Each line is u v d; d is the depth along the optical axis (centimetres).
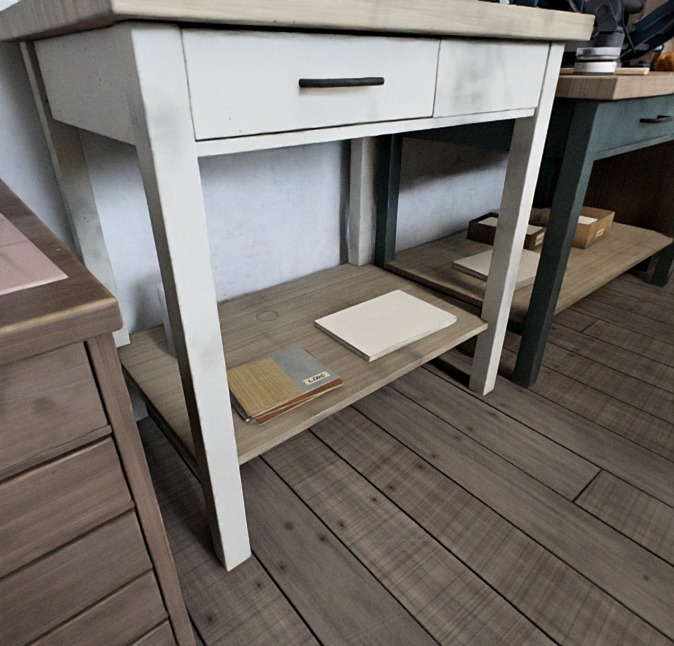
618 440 110.4
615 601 77.1
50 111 82.2
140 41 43.6
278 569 82.4
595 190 202.4
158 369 98.6
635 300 175.9
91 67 58.1
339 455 106.9
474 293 135.5
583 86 92.7
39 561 43.0
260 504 94.7
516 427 114.7
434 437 111.7
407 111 69.5
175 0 41.1
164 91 46.5
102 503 44.9
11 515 39.4
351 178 138.9
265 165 125.1
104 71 54.9
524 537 87.8
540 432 113.0
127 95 48.4
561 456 106.1
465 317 118.5
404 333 108.8
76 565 45.6
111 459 43.8
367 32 62.5
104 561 47.7
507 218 103.9
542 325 118.5
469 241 175.4
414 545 86.5
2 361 33.5
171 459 105.7
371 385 93.6
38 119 89.6
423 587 79.5
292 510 93.4
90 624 49.6
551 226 108.9
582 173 100.6
